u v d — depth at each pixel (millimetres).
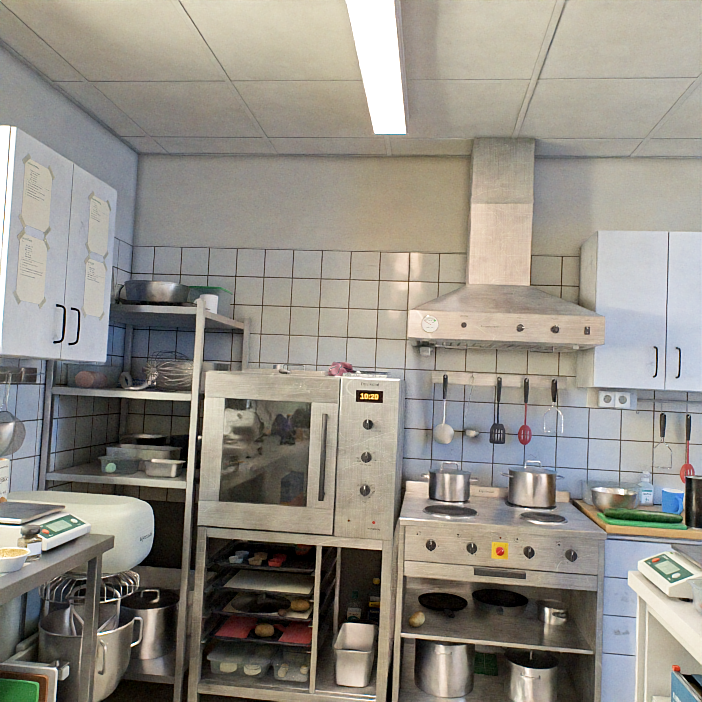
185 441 3154
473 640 2642
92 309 2515
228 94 2780
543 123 2926
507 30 2188
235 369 3460
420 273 3378
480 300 2885
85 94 2851
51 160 2213
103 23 2266
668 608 1565
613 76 2469
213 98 2827
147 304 2832
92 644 2024
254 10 2140
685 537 2585
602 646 2617
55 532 1904
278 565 2787
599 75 2466
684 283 2893
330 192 3456
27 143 2081
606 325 2920
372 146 3304
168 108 2956
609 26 2138
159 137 3311
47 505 2057
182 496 3455
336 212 3447
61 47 2448
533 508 2953
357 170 3446
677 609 1552
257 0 2083
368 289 3404
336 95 2739
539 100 2698
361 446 2628
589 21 2114
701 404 3151
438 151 3330
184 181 3549
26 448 2693
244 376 2695
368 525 2608
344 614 3331
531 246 3325
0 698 1867
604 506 2877
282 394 2673
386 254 3403
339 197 3449
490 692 2783
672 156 3250
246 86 2696
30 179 2102
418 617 2743
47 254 2211
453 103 2764
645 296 2908
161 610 2849
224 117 3027
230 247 3497
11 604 2290
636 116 2810
